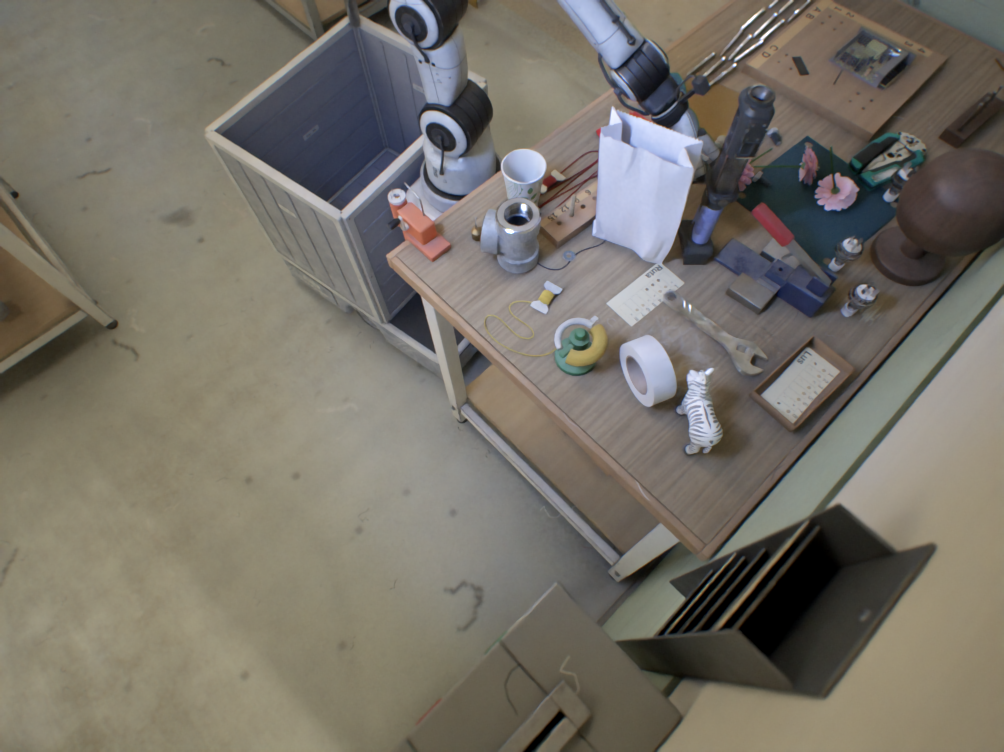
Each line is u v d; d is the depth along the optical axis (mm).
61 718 1575
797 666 320
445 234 1144
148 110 2517
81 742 1551
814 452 885
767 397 982
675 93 990
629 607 1352
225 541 1757
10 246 1647
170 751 1538
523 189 1069
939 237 936
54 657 1638
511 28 2677
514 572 1700
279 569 1720
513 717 424
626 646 643
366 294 1694
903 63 1254
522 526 1753
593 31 936
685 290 1078
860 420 775
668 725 420
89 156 2415
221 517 1787
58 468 1864
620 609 1500
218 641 1644
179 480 1838
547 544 1730
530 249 1055
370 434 1885
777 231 980
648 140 912
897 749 207
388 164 2089
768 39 1352
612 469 947
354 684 1591
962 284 986
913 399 614
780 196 1160
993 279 779
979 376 483
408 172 1501
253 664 1618
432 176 1391
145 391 1968
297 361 2000
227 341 2039
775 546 436
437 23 1054
